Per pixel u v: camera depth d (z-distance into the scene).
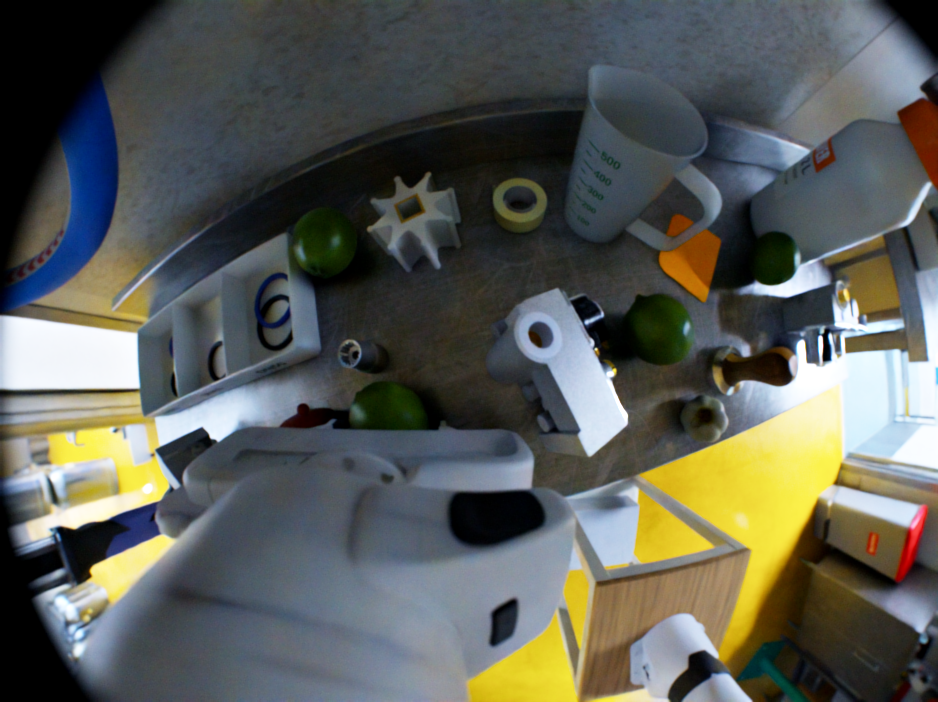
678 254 0.247
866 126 0.084
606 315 0.245
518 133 0.204
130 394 0.575
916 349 0.203
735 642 1.150
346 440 0.134
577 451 0.169
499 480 0.114
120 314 0.203
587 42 0.146
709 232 0.250
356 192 0.220
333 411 0.219
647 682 0.350
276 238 0.186
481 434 0.170
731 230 0.255
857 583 0.729
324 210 0.175
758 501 1.128
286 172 0.165
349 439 0.136
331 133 0.182
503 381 0.218
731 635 1.145
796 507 1.155
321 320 0.228
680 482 1.091
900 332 0.235
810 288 0.265
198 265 0.194
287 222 0.215
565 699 1.078
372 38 0.109
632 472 0.248
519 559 0.061
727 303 0.254
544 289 0.241
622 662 0.386
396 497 0.063
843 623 0.713
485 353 0.238
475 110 0.176
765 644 1.164
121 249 0.131
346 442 0.131
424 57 0.140
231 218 0.169
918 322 0.192
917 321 0.193
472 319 0.237
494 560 0.056
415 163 0.211
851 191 0.123
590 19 0.122
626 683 0.389
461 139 0.197
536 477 0.242
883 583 0.611
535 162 0.239
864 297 0.881
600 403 0.170
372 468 0.102
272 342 0.221
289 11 0.062
